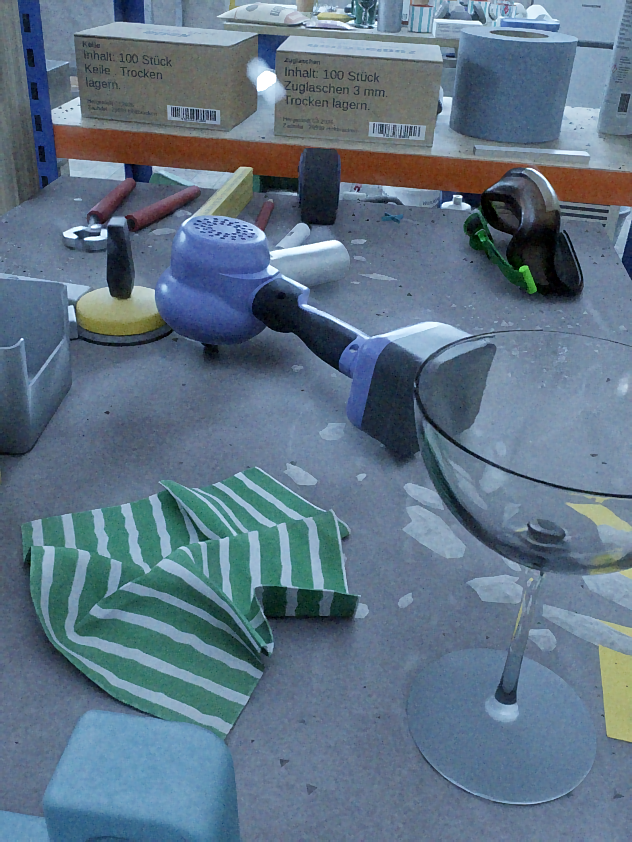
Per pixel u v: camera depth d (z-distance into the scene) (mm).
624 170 997
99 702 358
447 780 334
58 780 181
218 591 360
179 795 180
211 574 399
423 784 332
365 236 892
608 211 2347
